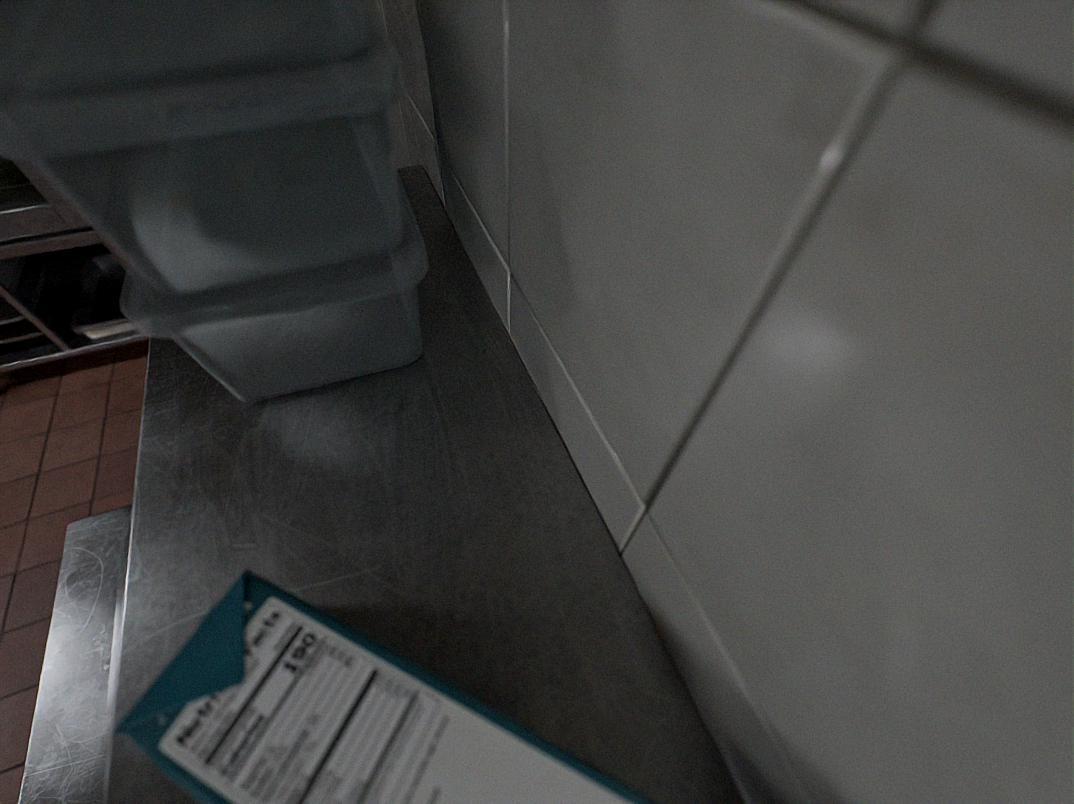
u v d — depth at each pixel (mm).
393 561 290
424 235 488
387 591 279
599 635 269
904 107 85
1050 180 70
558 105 207
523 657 261
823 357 116
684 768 234
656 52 141
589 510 314
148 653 256
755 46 110
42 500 1805
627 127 165
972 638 101
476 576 286
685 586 225
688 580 220
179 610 269
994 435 86
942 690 111
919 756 123
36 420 2015
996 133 74
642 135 158
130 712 182
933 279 89
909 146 86
